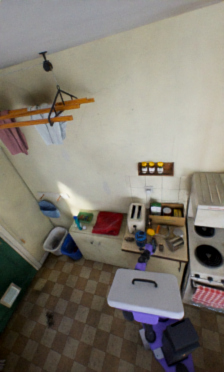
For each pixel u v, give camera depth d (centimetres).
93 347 171.6
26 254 226.5
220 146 116.8
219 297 128.7
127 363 158.0
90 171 171.2
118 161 152.0
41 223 253.0
